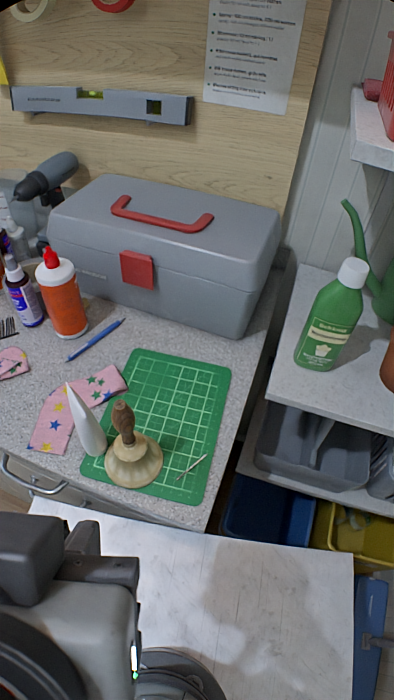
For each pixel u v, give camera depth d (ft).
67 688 0.273
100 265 1.988
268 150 1.923
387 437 2.408
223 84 1.709
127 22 1.568
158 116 1.863
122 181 2.149
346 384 1.830
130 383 1.846
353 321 1.553
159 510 1.459
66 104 1.940
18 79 1.958
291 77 1.582
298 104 1.677
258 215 1.970
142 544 1.578
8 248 2.175
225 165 2.075
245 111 1.791
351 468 2.551
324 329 1.616
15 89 1.938
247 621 1.393
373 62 1.467
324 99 1.688
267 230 1.871
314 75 1.542
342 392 1.796
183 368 1.932
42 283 1.678
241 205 2.032
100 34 1.646
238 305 1.848
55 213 1.861
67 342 2.000
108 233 1.816
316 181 2.058
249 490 4.437
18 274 1.771
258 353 2.050
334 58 1.516
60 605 0.350
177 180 2.252
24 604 0.337
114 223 1.815
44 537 0.388
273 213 2.002
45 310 2.151
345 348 1.993
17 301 1.868
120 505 1.920
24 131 2.259
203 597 1.449
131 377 1.870
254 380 3.789
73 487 2.004
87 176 2.423
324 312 1.549
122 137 2.120
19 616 0.322
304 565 1.559
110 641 0.314
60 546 0.432
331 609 1.432
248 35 1.483
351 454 2.650
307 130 1.846
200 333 2.115
